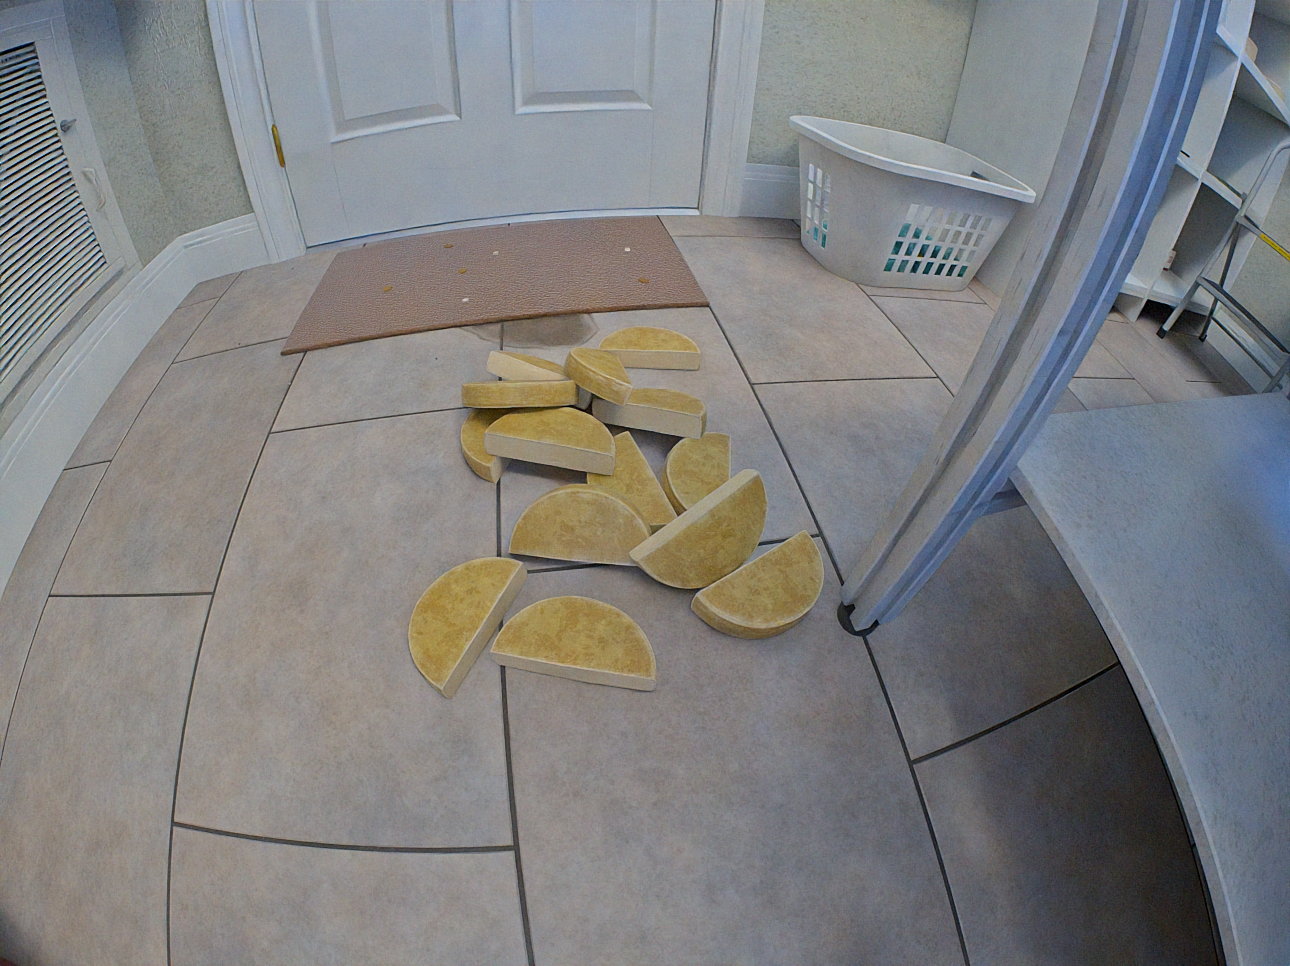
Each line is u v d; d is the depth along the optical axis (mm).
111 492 539
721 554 475
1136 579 226
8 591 406
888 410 679
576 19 769
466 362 720
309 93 759
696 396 679
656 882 320
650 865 329
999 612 470
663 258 932
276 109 760
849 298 890
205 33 579
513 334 766
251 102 720
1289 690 152
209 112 708
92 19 394
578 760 384
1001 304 236
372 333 758
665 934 292
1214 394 846
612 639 426
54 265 508
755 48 828
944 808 344
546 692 422
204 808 312
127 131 620
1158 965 180
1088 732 368
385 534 522
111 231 639
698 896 312
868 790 362
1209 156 618
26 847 215
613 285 854
